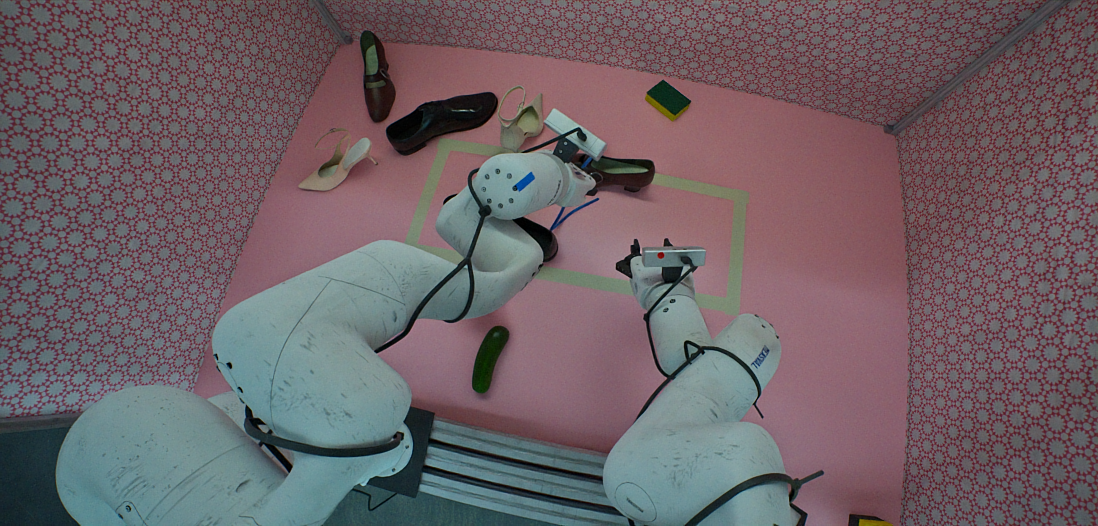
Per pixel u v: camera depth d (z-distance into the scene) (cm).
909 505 69.6
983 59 67.0
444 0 85.7
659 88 94.1
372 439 22.2
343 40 100.9
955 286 70.6
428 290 32.7
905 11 64.5
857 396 77.9
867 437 75.6
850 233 87.9
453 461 71.3
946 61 71.8
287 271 84.3
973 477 57.9
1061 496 43.9
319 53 95.5
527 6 84.5
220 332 20.7
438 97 96.9
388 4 88.6
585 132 49.0
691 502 24.2
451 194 89.4
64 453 17.5
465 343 80.6
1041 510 45.9
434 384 78.3
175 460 19.0
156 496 17.7
